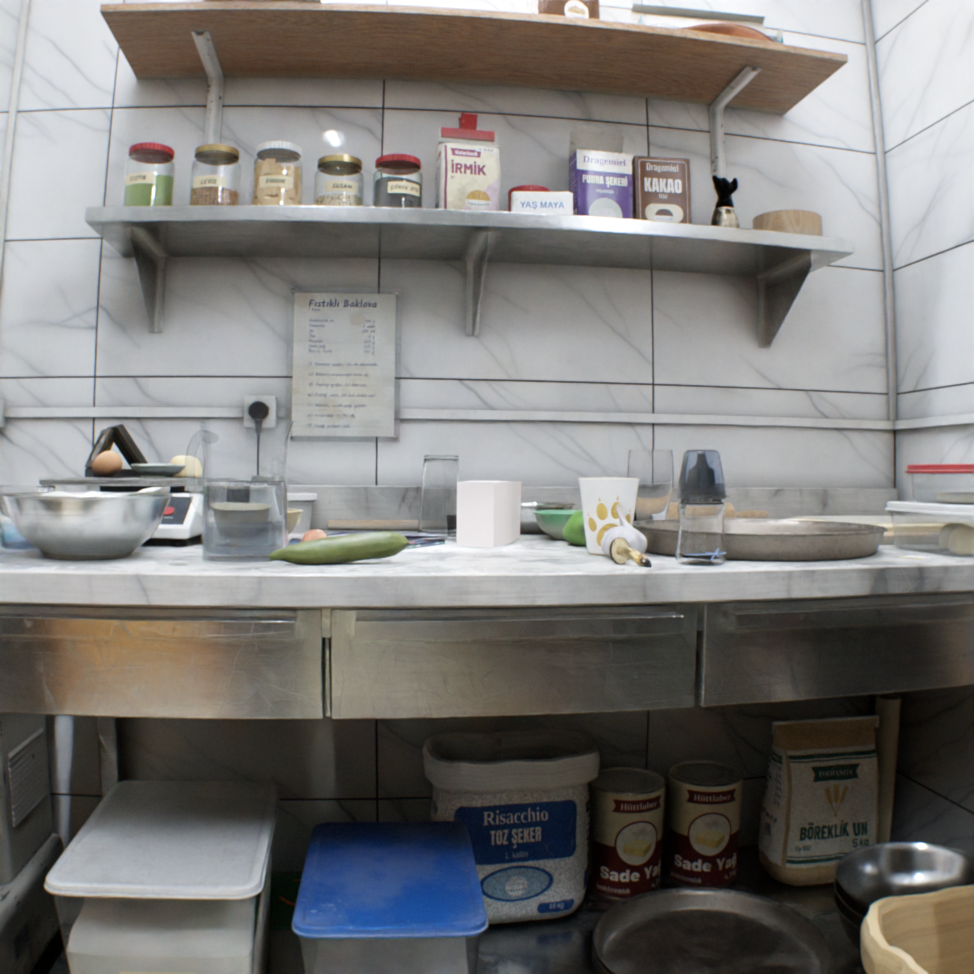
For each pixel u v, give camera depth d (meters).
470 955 1.401
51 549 1.028
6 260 1.693
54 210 1.705
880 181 1.918
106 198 1.719
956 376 1.697
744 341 1.886
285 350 1.766
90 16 1.710
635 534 1.141
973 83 1.577
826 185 1.913
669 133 1.866
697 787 1.640
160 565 1.015
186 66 1.680
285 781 1.766
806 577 1.035
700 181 1.874
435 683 1.009
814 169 1.910
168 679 0.971
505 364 1.821
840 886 1.333
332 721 1.778
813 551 1.103
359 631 0.968
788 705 1.900
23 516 1.003
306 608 0.993
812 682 1.067
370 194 1.787
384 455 1.791
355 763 1.783
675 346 1.866
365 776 1.786
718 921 1.436
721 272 1.853
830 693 1.070
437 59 1.690
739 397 1.884
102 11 1.428
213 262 1.748
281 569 1.000
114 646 0.964
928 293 1.785
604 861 1.619
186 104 1.738
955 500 1.195
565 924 1.510
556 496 1.791
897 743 1.713
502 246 1.686
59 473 1.709
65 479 1.335
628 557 1.096
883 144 1.920
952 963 0.999
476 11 1.511
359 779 1.784
